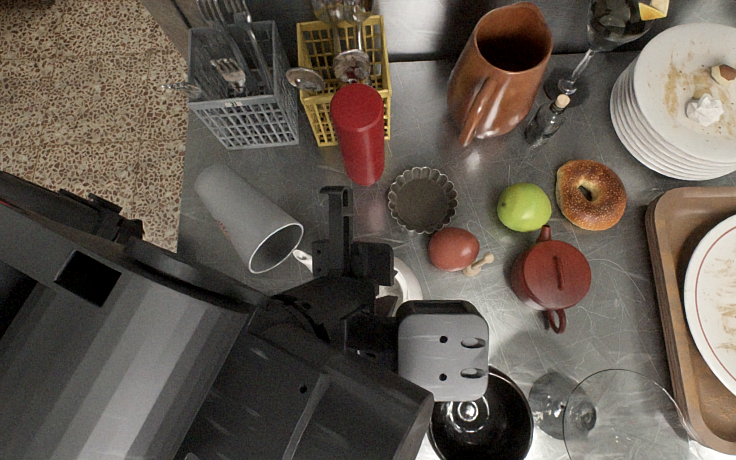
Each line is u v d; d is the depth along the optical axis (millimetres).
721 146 531
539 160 618
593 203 575
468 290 573
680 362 506
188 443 149
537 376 543
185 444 150
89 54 1714
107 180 1571
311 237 598
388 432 143
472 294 571
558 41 646
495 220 597
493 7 572
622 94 583
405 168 620
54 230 116
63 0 1786
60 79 1688
